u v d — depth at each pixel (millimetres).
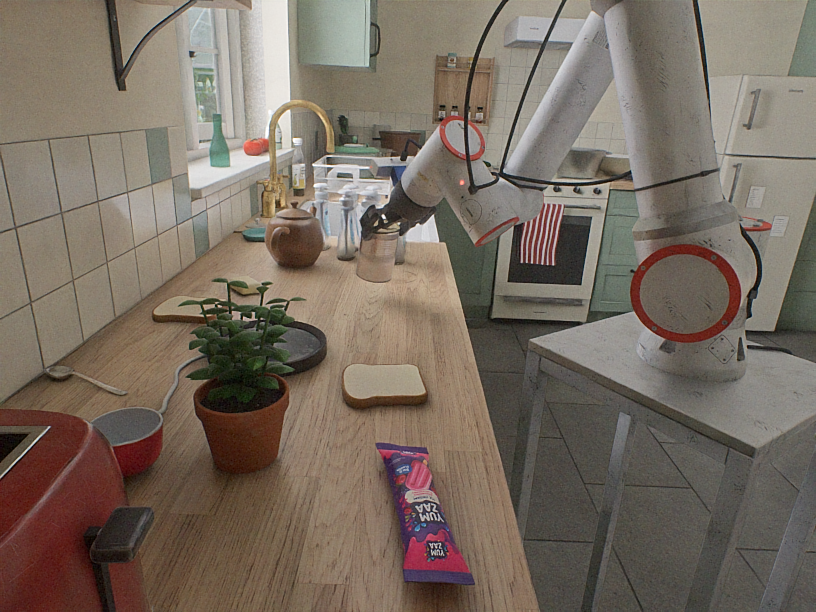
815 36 3365
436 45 3535
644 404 750
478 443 678
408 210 975
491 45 3535
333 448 654
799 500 897
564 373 856
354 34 2461
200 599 453
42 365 788
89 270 895
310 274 1289
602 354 862
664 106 629
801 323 3696
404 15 3477
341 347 920
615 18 640
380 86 3619
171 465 612
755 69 3584
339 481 599
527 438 945
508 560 506
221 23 2172
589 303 3533
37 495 278
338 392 779
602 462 2225
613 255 3409
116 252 976
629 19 627
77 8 847
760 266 712
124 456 560
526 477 977
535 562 1722
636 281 681
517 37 3102
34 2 752
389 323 1029
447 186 867
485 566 498
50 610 266
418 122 3689
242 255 1413
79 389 755
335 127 3701
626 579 1682
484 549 517
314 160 3023
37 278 769
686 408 716
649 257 665
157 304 1065
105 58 929
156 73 1116
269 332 558
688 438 708
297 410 730
